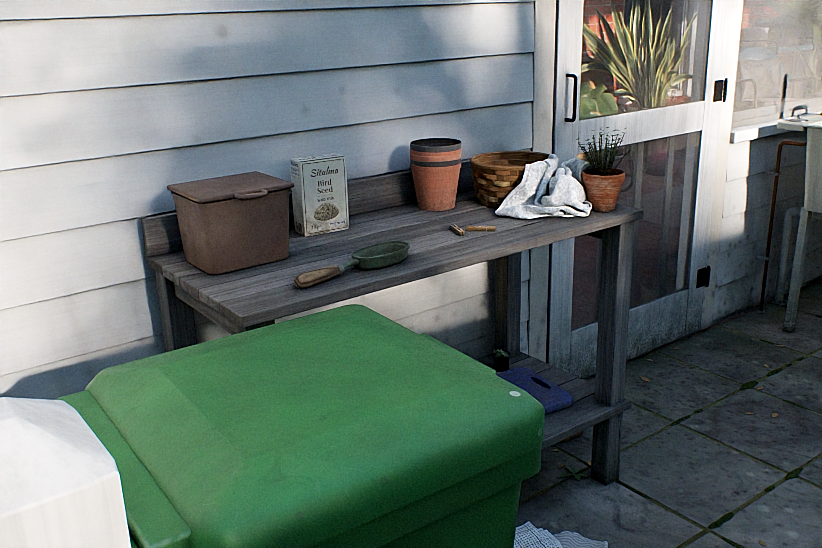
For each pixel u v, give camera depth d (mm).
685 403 2831
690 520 2208
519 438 1008
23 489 332
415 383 1059
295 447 918
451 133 2371
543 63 2520
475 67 2368
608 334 2237
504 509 1056
